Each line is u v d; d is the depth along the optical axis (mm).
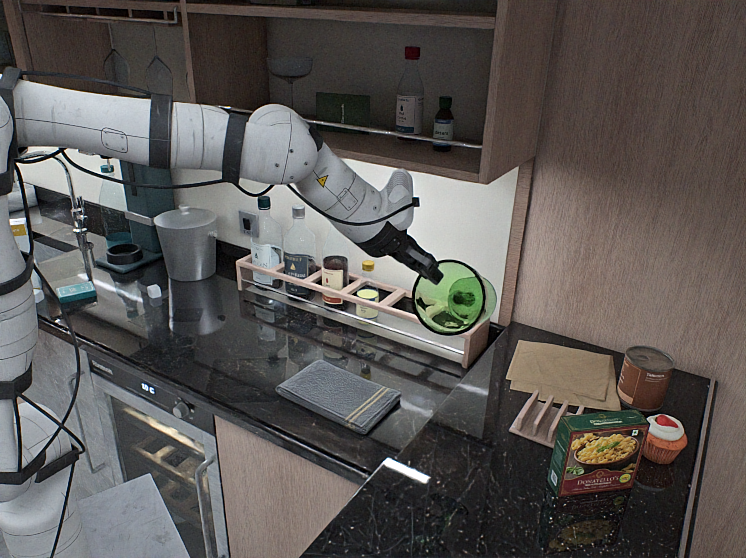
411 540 849
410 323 1566
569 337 1374
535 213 1309
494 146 1036
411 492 931
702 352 1227
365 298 1503
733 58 1019
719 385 1233
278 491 1279
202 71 1356
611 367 1257
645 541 857
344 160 1518
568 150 1222
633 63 1102
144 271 1815
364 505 905
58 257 1892
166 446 1665
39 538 772
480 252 1406
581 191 1239
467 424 1081
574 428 879
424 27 1275
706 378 1233
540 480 961
